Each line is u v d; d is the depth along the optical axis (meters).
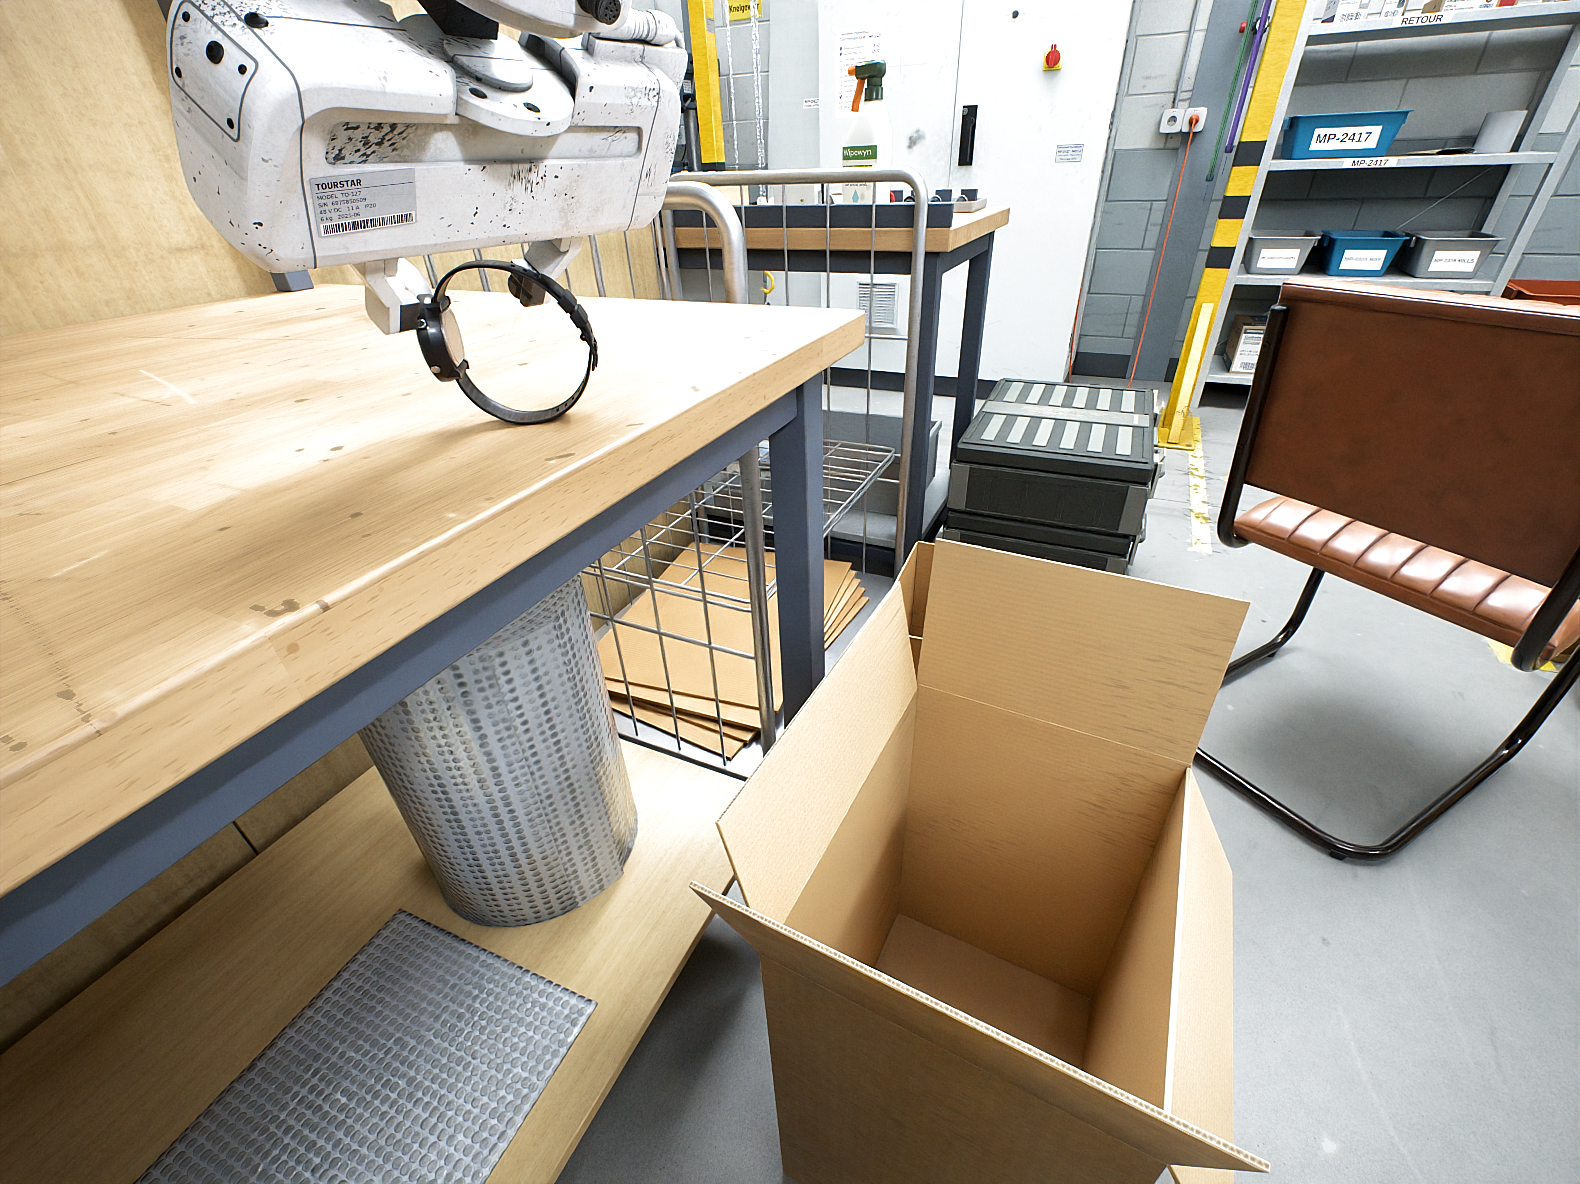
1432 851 1.145
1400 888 1.091
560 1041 0.711
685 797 0.979
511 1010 0.736
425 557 0.251
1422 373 0.878
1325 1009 0.943
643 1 3.592
